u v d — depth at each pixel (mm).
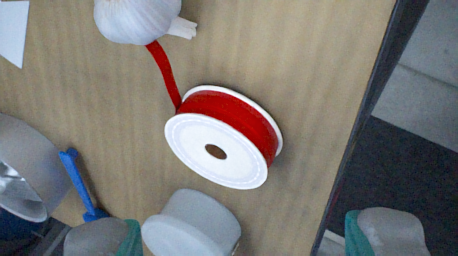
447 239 1997
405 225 119
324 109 432
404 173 1877
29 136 655
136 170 620
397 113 1727
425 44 1525
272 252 605
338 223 2222
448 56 1518
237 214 587
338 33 379
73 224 799
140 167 612
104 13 381
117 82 529
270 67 428
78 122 608
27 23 531
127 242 120
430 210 1938
